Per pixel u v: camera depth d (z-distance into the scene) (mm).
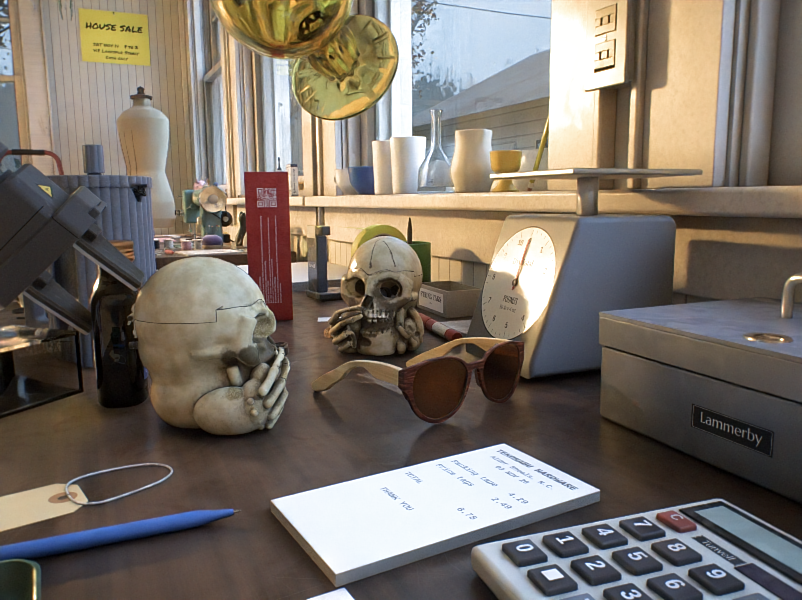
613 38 775
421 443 478
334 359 730
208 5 3679
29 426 522
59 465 444
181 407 496
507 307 680
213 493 400
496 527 346
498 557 300
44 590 302
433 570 315
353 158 1720
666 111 747
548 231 656
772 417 388
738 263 681
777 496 389
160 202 3511
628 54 761
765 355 390
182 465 442
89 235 528
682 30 720
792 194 575
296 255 1984
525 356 630
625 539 309
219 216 2358
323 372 676
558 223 645
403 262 738
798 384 372
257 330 523
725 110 693
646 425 482
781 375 381
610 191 773
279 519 363
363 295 747
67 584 306
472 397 587
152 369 495
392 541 328
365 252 741
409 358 732
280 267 955
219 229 2363
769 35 682
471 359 725
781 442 384
